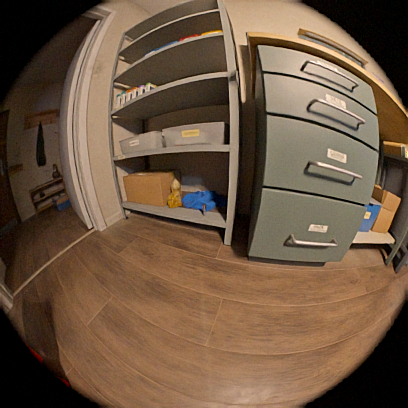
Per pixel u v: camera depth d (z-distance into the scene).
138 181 0.779
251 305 0.347
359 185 0.197
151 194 0.785
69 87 0.309
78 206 0.732
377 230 0.260
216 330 0.274
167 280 0.465
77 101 0.368
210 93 0.523
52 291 0.223
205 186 1.024
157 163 1.091
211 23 0.212
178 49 0.331
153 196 0.786
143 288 0.415
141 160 1.080
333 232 0.291
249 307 0.340
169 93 0.493
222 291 0.417
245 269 0.508
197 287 0.439
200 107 0.775
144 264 0.535
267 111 0.252
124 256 0.567
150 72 0.521
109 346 0.157
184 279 0.474
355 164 0.185
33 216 0.838
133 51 0.387
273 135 0.274
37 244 0.433
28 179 0.726
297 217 0.333
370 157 0.139
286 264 0.487
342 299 0.211
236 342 0.227
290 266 0.478
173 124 0.895
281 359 0.129
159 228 0.821
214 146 0.490
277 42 0.111
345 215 0.253
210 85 0.430
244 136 0.770
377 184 0.336
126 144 0.702
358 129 0.134
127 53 0.386
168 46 0.302
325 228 0.301
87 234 0.695
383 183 0.285
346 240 0.271
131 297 0.366
